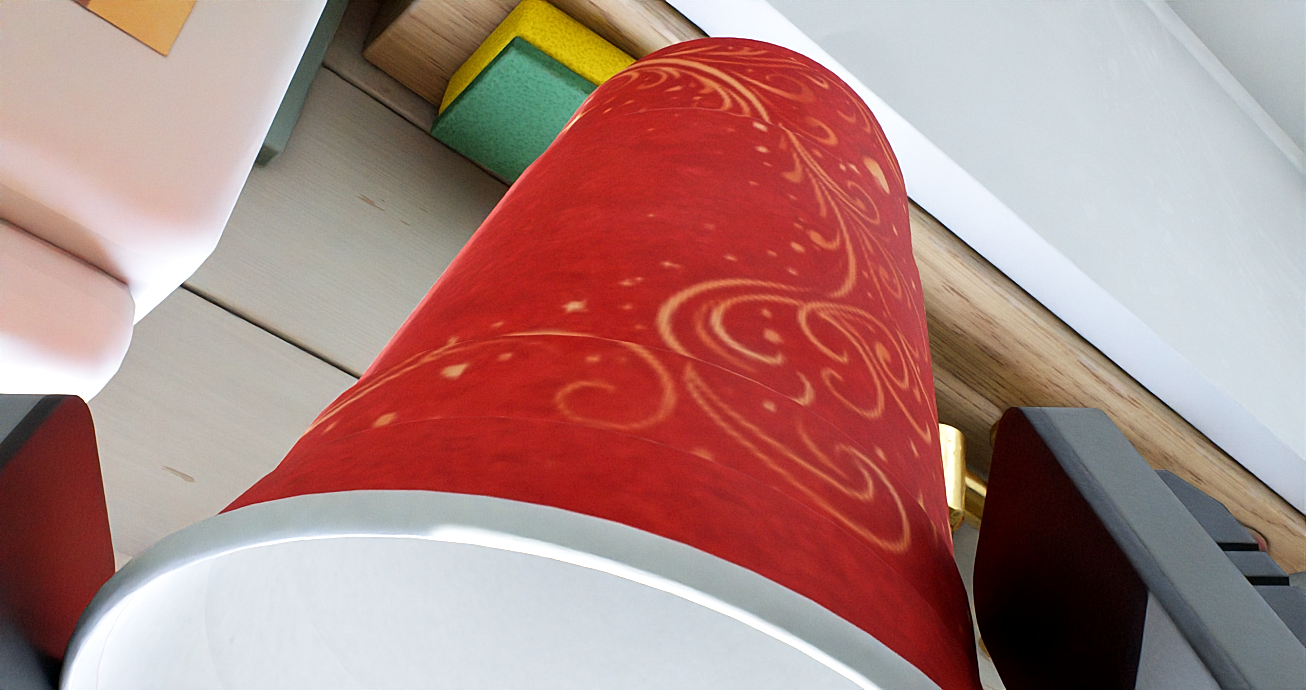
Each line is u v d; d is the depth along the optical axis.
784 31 0.448
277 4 0.267
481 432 0.084
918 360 0.124
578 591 0.154
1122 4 0.660
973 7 0.544
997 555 0.101
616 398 0.089
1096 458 0.089
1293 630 0.077
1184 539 0.079
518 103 0.444
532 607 0.150
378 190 0.475
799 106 0.148
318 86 0.472
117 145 0.231
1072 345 0.567
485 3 0.450
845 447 0.095
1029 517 0.094
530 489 0.077
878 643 0.073
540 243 0.115
